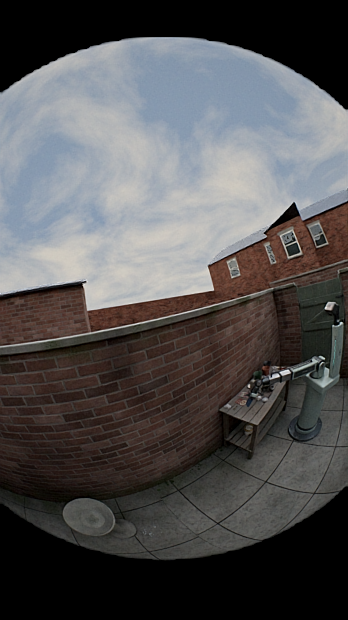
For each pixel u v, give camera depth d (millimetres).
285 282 2815
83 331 2296
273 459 483
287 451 473
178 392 928
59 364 614
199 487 478
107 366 750
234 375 1250
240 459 703
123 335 814
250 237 11043
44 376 549
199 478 604
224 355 1212
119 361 791
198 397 1003
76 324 2256
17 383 434
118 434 650
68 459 396
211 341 1158
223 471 617
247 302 1552
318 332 1344
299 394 1212
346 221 2530
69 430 509
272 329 1865
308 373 716
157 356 915
